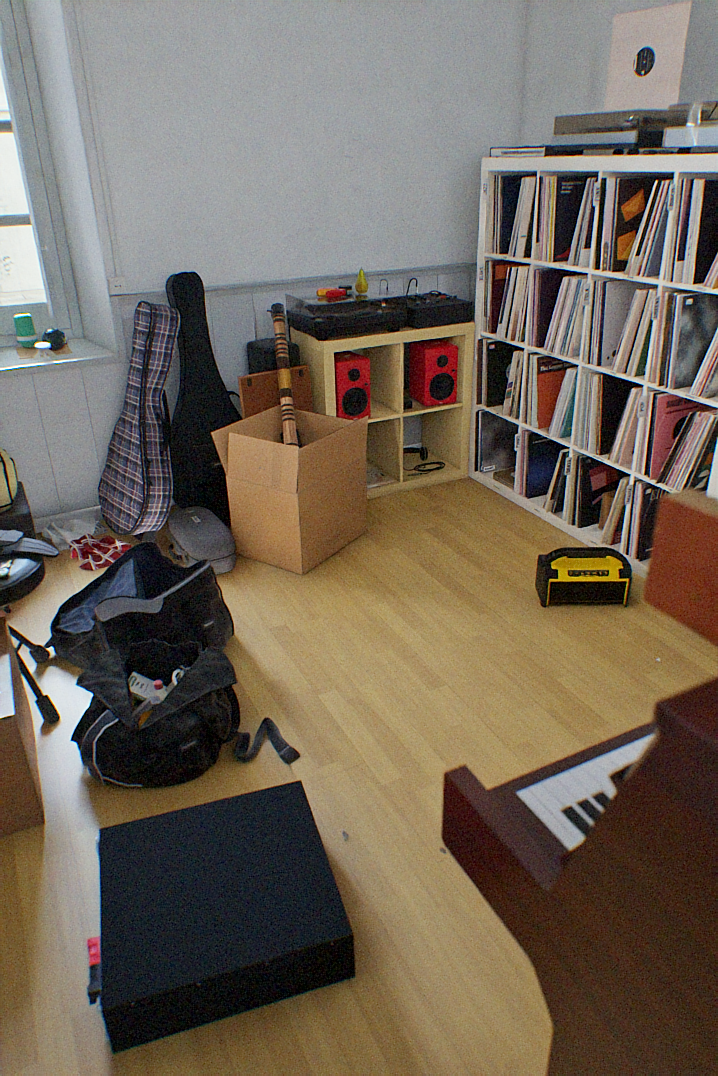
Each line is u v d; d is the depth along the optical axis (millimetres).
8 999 1545
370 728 2251
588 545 3259
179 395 3377
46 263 3357
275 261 3521
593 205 2788
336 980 1556
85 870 1822
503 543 3295
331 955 1518
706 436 2581
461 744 2181
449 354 3649
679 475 2740
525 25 3614
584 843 773
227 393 3383
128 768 1999
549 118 3606
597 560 2865
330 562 3176
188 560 3110
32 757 2019
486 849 972
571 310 3044
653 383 2746
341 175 3503
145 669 2346
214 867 1661
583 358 3056
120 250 3211
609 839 733
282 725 2271
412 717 2290
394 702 2355
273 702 2368
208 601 2482
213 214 3321
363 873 1796
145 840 1731
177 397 3552
